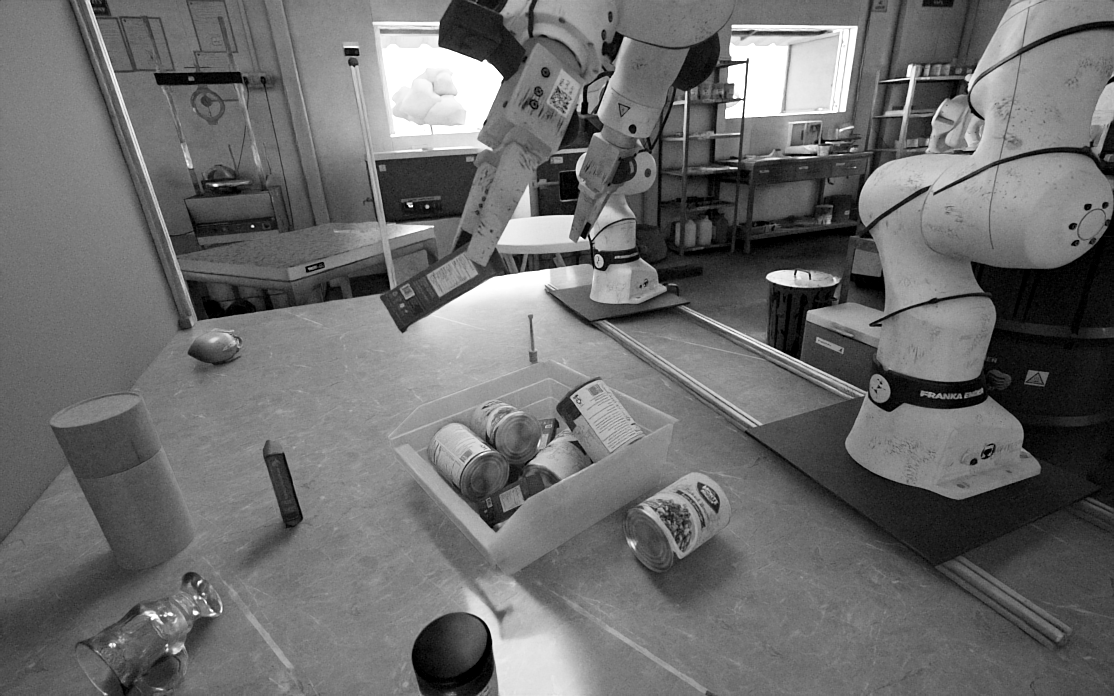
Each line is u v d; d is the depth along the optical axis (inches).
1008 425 25.62
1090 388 61.81
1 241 31.74
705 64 30.70
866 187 26.25
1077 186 18.43
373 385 42.21
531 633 20.60
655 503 22.92
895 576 22.22
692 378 38.62
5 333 30.51
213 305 139.13
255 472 31.78
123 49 137.71
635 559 23.84
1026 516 23.62
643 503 23.26
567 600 21.96
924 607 20.76
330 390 41.77
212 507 28.89
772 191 224.34
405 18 156.96
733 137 188.47
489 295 64.03
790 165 195.14
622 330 50.69
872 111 222.57
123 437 22.94
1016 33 20.59
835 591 21.68
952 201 21.51
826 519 25.56
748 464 29.96
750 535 24.84
